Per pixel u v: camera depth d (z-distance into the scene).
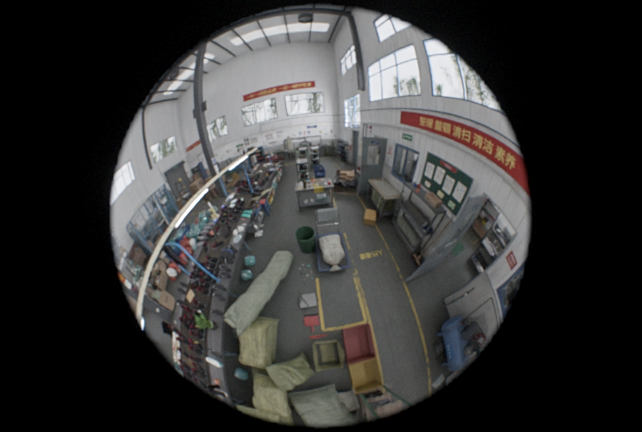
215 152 7.105
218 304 1.158
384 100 2.447
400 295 1.794
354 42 1.424
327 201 3.871
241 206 2.959
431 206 1.719
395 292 1.865
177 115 3.327
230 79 3.631
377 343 1.210
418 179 2.304
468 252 1.935
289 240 3.057
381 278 2.143
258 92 5.080
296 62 3.963
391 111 2.399
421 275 1.932
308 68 4.434
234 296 1.772
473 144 0.662
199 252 1.856
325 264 2.309
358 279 2.200
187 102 3.125
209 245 2.016
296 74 4.680
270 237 3.155
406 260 2.339
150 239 1.856
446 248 1.286
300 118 6.943
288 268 2.254
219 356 0.506
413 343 0.990
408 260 2.328
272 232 3.288
